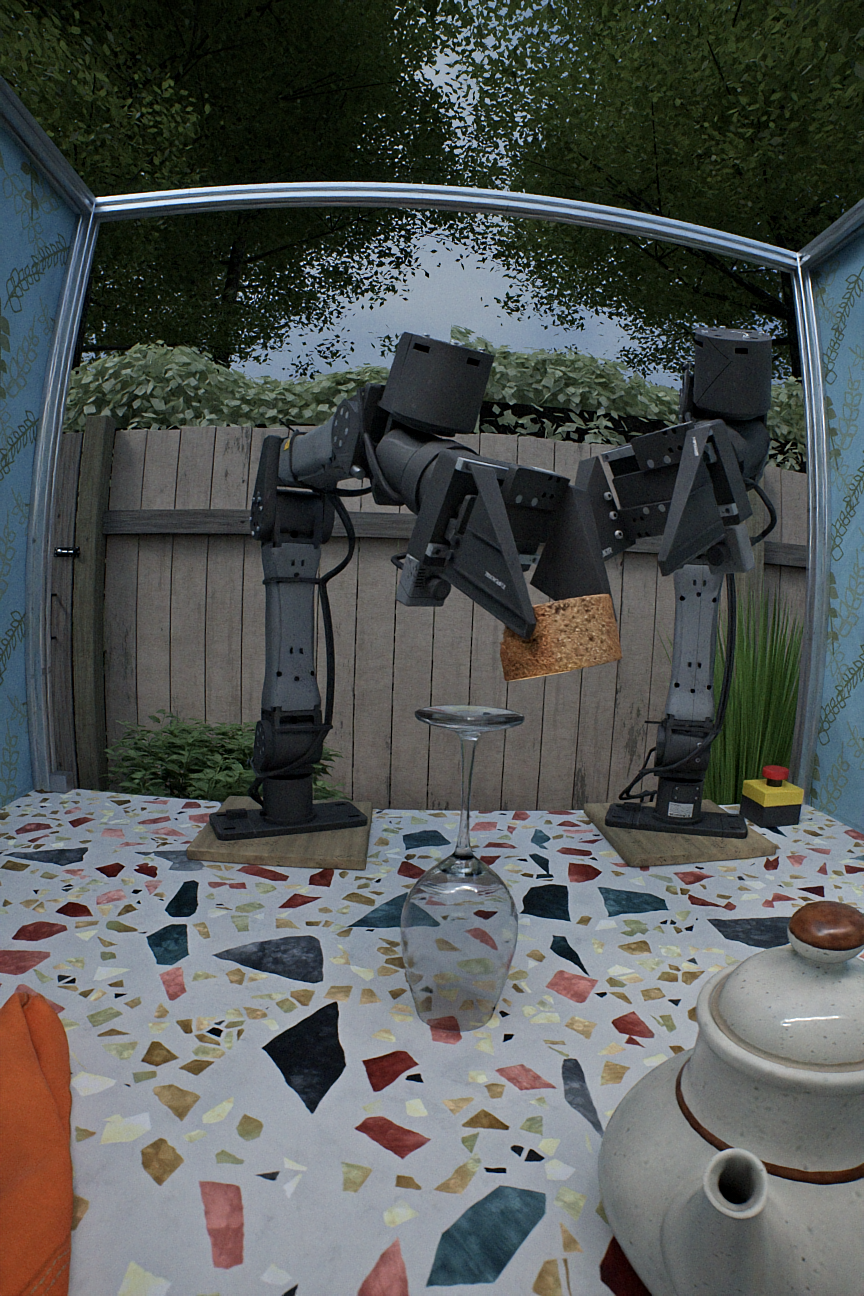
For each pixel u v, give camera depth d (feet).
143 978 1.388
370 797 7.743
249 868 2.162
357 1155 0.906
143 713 7.438
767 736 5.103
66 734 7.088
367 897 2.015
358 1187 0.829
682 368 1.592
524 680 7.769
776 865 2.267
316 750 2.368
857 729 2.661
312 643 2.427
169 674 7.431
